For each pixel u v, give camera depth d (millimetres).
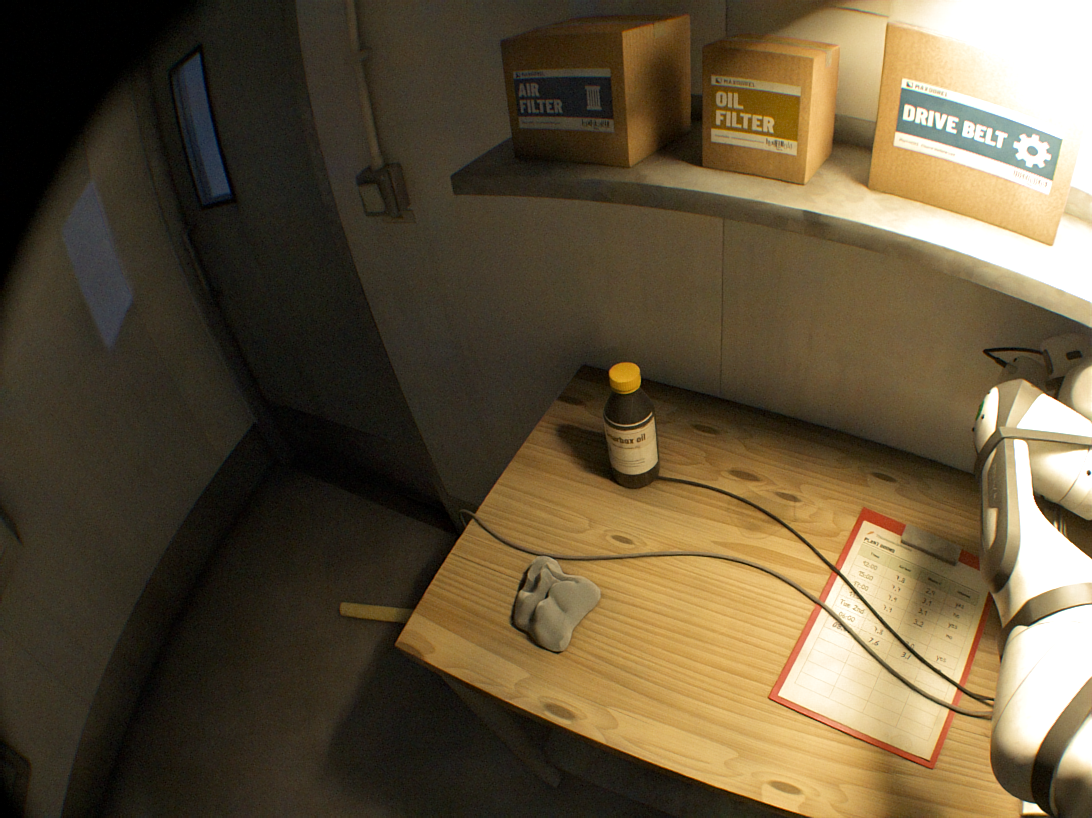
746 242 826
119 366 1228
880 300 823
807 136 515
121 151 797
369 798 1497
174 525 1692
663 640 839
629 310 1004
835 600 865
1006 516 483
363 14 586
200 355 1606
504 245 967
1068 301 491
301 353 1589
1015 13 409
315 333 1479
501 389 1292
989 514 517
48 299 776
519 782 1559
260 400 1920
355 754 1567
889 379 927
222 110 835
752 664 821
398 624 1810
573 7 571
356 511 2050
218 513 1922
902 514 952
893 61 436
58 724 1068
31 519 936
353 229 1026
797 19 524
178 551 1734
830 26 519
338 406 1755
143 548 1543
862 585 878
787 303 887
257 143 928
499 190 619
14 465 811
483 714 1069
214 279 1428
